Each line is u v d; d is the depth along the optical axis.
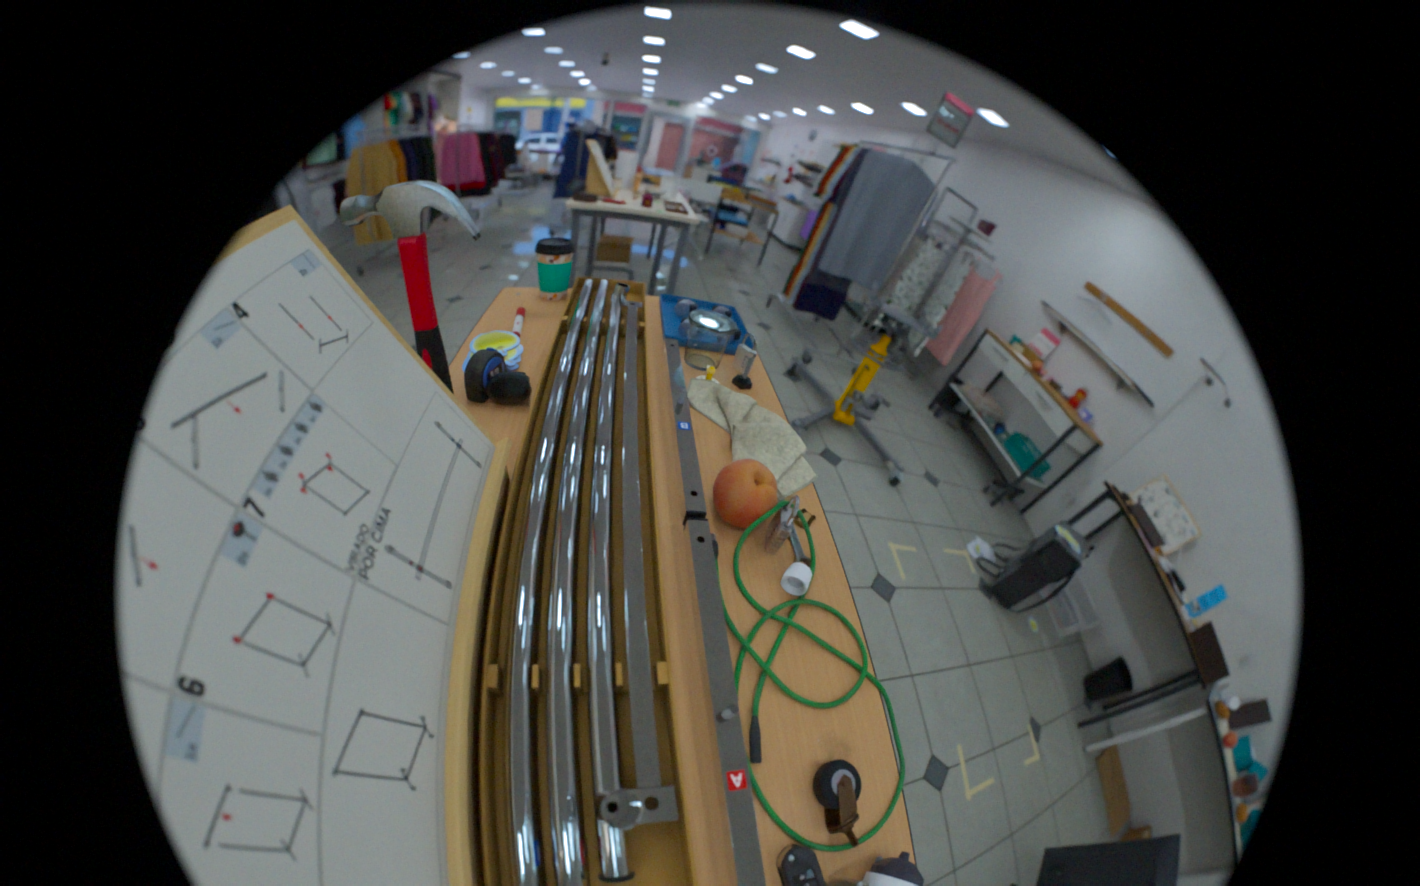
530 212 3.590
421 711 0.217
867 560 1.631
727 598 0.425
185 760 0.062
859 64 1.212
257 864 0.077
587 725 0.321
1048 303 1.803
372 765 0.167
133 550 0.051
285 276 0.112
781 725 0.371
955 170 2.060
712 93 3.513
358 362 0.190
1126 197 0.825
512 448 0.450
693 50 1.692
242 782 0.087
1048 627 1.854
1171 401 1.152
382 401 0.216
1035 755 1.379
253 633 0.114
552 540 0.398
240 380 0.101
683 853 0.284
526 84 3.374
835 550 0.505
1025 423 2.284
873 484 1.927
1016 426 2.370
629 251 2.571
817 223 2.142
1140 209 0.782
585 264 2.641
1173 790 1.125
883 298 1.381
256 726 0.104
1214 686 0.921
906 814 0.355
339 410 0.177
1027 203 1.580
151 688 0.054
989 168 1.720
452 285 2.072
